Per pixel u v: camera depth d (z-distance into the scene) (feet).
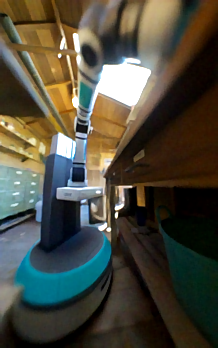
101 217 4.588
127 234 2.142
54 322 0.841
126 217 3.355
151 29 0.305
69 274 1.095
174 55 0.283
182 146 0.427
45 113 0.620
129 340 0.884
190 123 0.379
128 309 1.178
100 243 1.781
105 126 7.464
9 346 0.805
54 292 0.950
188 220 1.266
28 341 0.854
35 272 1.085
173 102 0.390
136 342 0.867
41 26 2.429
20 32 2.447
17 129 4.858
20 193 4.045
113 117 6.158
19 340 0.854
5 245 2.537
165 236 0.859
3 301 0.320
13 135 4.296
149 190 3.216
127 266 1.962
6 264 1.880
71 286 1.023
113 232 2.758
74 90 4.708
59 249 1.566
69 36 2.889
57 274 1.078
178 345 0.517
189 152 0.390
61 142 2.075
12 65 0.339
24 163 5.502
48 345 0.843
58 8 2.280
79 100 1.016
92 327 0.997
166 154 0.541
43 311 0.843
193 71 0.265
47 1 2.154
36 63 3.291
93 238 1.966
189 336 0.548
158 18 0.275
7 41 2.488
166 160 0.542
